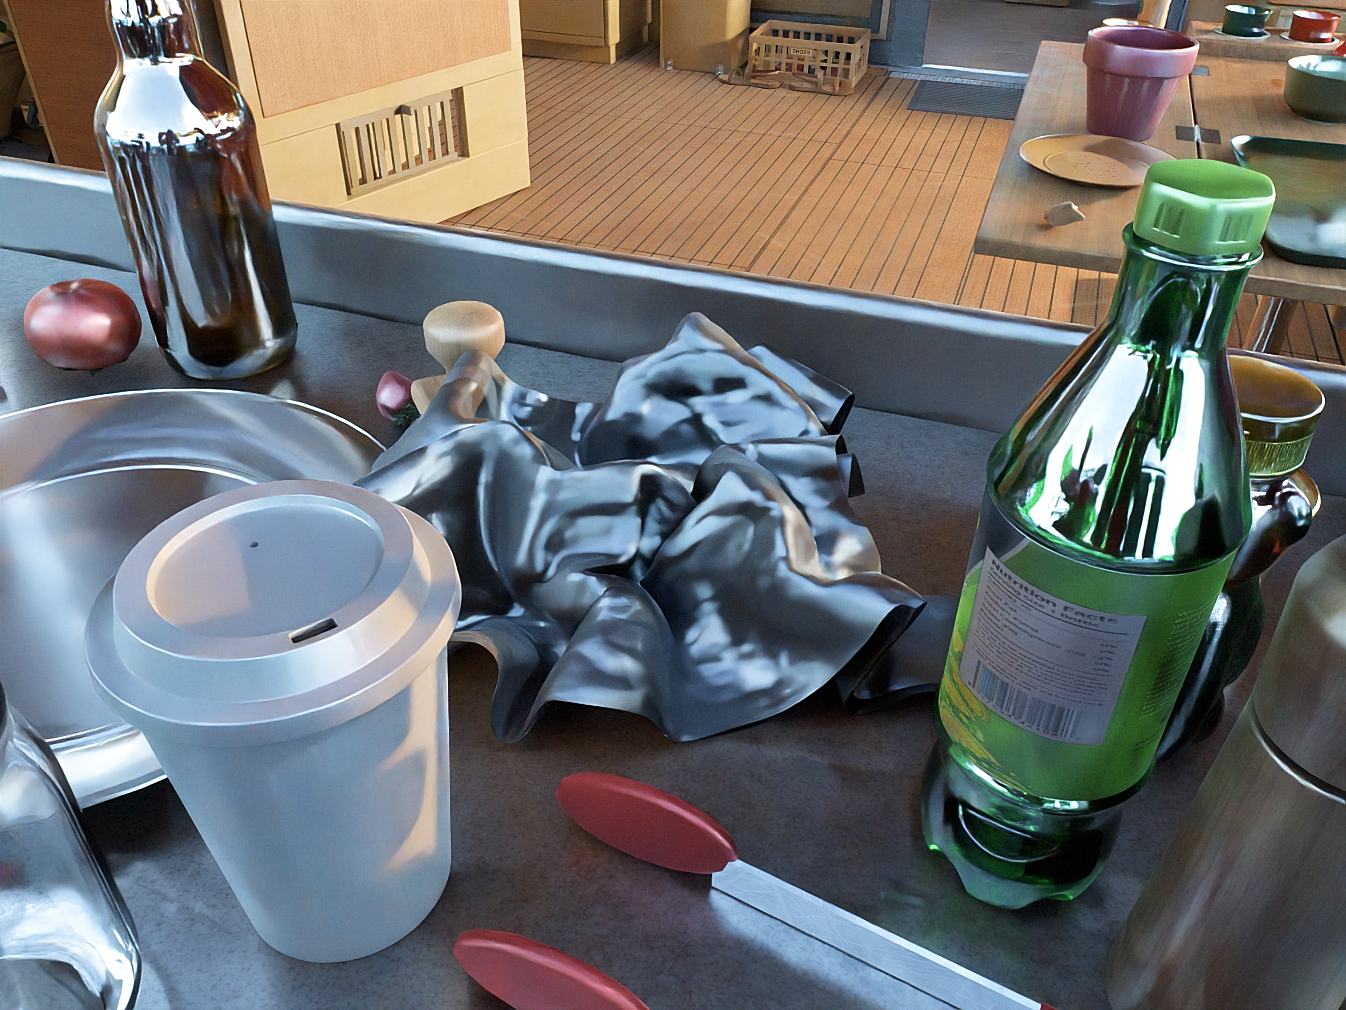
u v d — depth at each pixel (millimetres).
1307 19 1870
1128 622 261
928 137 3895
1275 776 246
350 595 273
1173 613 261
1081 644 268
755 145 3795
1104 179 1359
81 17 2655
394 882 316
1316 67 1630
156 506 506
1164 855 296
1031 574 267
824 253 3038
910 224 3221
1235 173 230
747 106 4174
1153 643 266
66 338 580
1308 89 1551
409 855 315
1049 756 291
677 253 3023
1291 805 244
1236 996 275
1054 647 272
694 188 3441
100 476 525
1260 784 251
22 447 530
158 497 512
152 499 510
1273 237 1213
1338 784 234
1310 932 257
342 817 284
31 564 471
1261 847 254
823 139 3860
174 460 536
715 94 4300
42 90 2821
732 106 4171
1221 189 222
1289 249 1151
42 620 442
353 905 311
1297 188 1350
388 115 2900
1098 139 1460
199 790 274
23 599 452
